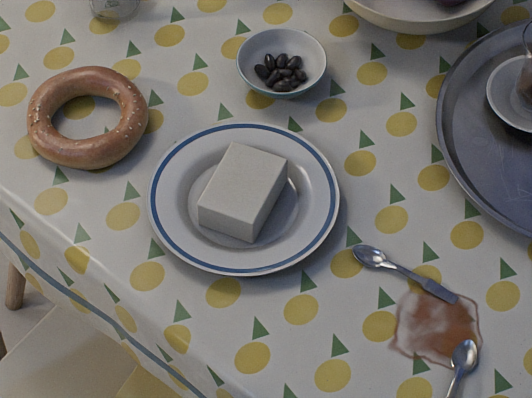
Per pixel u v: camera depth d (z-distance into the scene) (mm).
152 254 1263
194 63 1409
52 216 1289
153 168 1325
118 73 1366
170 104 1375
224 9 1457
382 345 1205
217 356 1197
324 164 1306
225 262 1239
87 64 1408
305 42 1396
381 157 1335
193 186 1305
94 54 1416
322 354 1199
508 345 1206
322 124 1360
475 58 1400
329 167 1305
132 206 1296
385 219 1289
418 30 1373
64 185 1312
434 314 1224
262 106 1374
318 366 1191
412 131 1355
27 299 2116
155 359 1275
